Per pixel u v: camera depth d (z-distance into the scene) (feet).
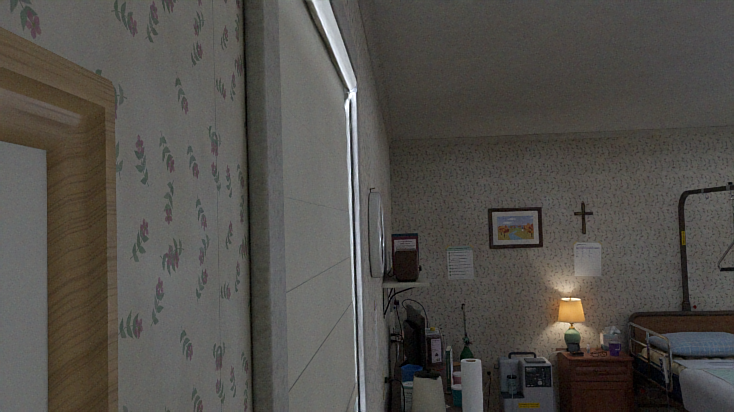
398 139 16.682
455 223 16.689
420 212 16.766
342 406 3.611
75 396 0.663
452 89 10.687
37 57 0.580
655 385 14.595
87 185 0.691
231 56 1.452
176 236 1.066
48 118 0.627
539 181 16.577
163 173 1.019
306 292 2.493
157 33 1.016
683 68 9.764
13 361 0.586
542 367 15.136
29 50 0.572
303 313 2.406
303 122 2.634
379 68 8.938
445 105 12.107
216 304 1.275
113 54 0.858
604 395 14.965
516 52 8.492
